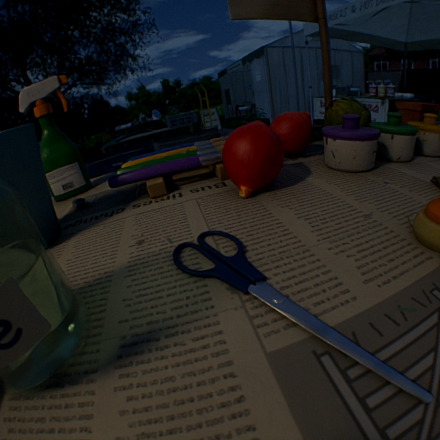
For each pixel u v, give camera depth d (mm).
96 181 451
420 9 2228
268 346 98
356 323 97
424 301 95
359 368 78
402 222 158
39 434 65
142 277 156
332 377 78
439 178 200
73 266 181
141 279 154
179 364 96
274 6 755
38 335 79
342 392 72
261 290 125
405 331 85
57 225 241
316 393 74
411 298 99
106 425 72
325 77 952
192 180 313
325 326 97
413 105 412
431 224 120
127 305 134
